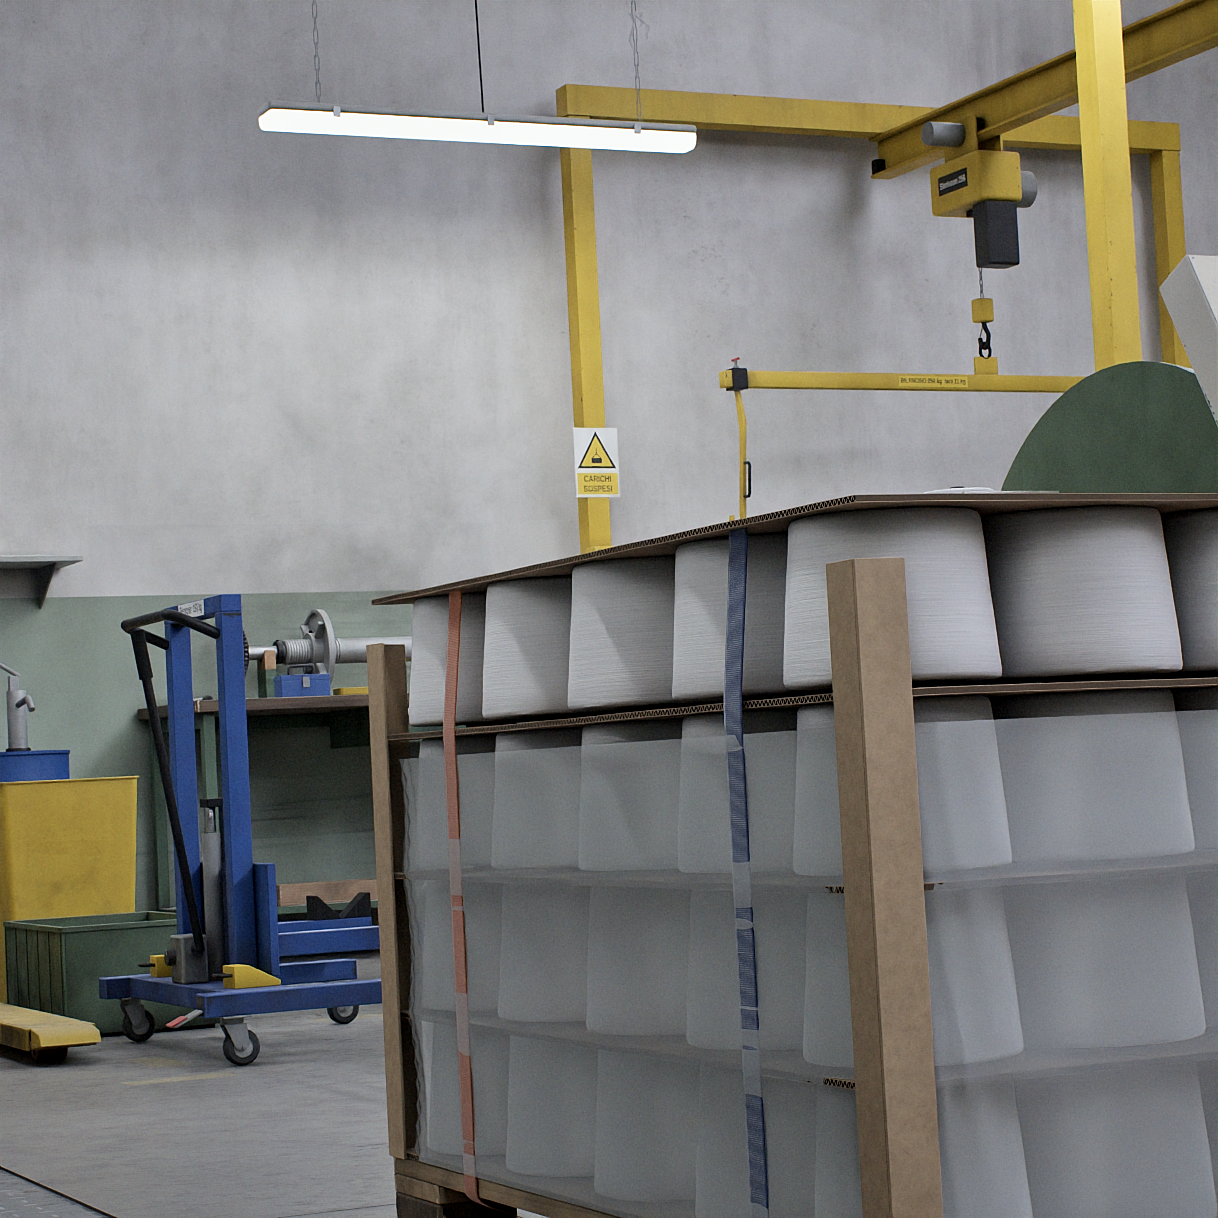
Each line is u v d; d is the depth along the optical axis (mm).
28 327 9908
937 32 11616
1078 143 11631
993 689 2463
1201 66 12180
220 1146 4771
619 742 2906
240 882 6376
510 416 10670
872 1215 2403
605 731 2920
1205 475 6210
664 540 2748
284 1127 4993
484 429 10620
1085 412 6612
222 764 6417
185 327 10152
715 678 2693
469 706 3307
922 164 11087
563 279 10807
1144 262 11975
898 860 2403
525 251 10747
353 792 10292
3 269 9885
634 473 10874
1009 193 10564
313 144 10413
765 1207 2584
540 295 10760
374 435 10430
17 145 9939
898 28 11537
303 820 10203
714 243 11098
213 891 6559
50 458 9906
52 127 9998
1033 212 11752
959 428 11519
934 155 10932
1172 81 12108
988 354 10673
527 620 3114
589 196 10662
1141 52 9744
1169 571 2692
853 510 2504
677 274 11018
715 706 2664
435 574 10492
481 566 10574
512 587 3129
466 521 10561
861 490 11300
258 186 10309
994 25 11739
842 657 2429
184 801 6747
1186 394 6265
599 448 10601
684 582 2739
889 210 11453
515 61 10789
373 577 10387
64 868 7689
